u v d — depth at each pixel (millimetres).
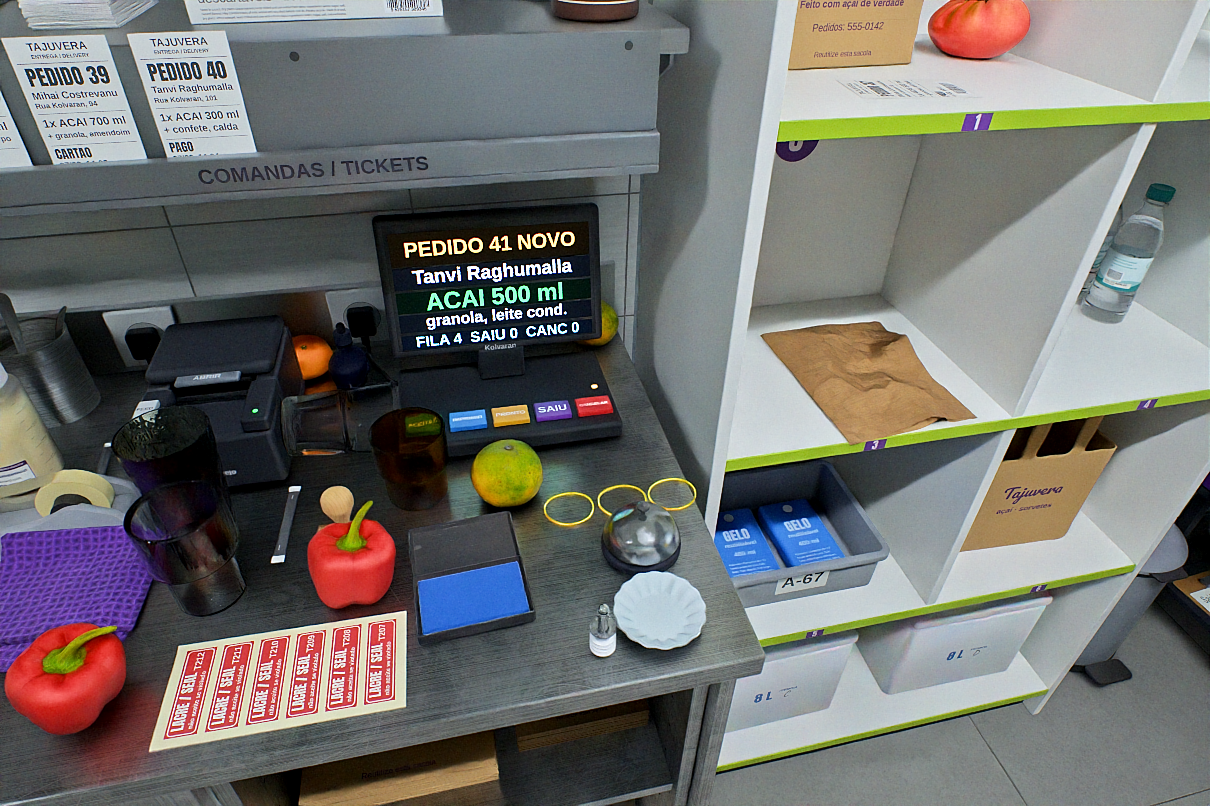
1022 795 1446
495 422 875
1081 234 818
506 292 903
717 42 705
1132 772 1485
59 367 878
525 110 664
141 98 590
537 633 683
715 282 793
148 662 650
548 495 828
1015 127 694
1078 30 788
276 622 686
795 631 1159
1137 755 1513
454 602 692
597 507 815
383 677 641
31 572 712
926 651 1423
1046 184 857
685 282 894
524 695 632
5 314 886
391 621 688
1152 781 1470
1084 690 1632
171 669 645
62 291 932
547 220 881
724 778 1465
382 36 609
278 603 704
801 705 1438
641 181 1023
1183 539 1506
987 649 1473
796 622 1172
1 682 631
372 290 1005
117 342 966
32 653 576
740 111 673
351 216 959
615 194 1024
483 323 912
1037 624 1534
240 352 832
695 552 765
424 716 615
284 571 735
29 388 867
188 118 604
